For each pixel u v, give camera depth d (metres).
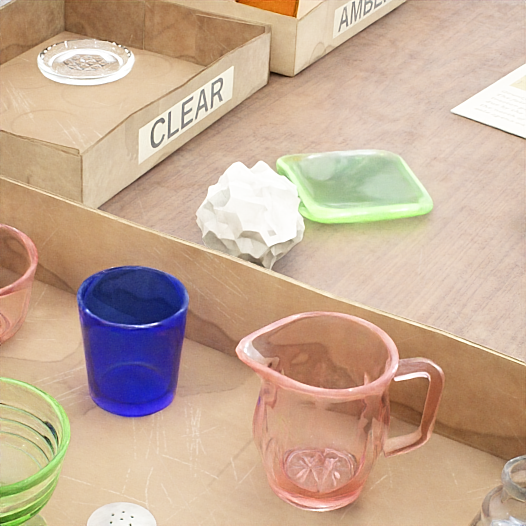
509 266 0.933
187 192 0.999
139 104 1.121
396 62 1.244
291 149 1.072
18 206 0.853
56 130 1.070
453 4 1.396
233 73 1.107
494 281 0.915
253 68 1.141
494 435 0.738
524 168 1.068
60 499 0.693
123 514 0.566
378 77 1.210
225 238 0.884
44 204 0.839
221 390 0.784
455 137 1.110
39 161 0.942
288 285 0.766
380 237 0.958
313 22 1.198
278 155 1.061
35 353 0.804
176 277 0.808
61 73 1.170
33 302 0.853
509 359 0.710
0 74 1.162
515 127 1.128
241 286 0.785
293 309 0.772
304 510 0.697
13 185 0.846
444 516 0.699
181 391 0.781
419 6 1.383
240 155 1.057
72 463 0.719
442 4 1.394
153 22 1.206
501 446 0.739
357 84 1.193
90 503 0.692
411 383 0.752
